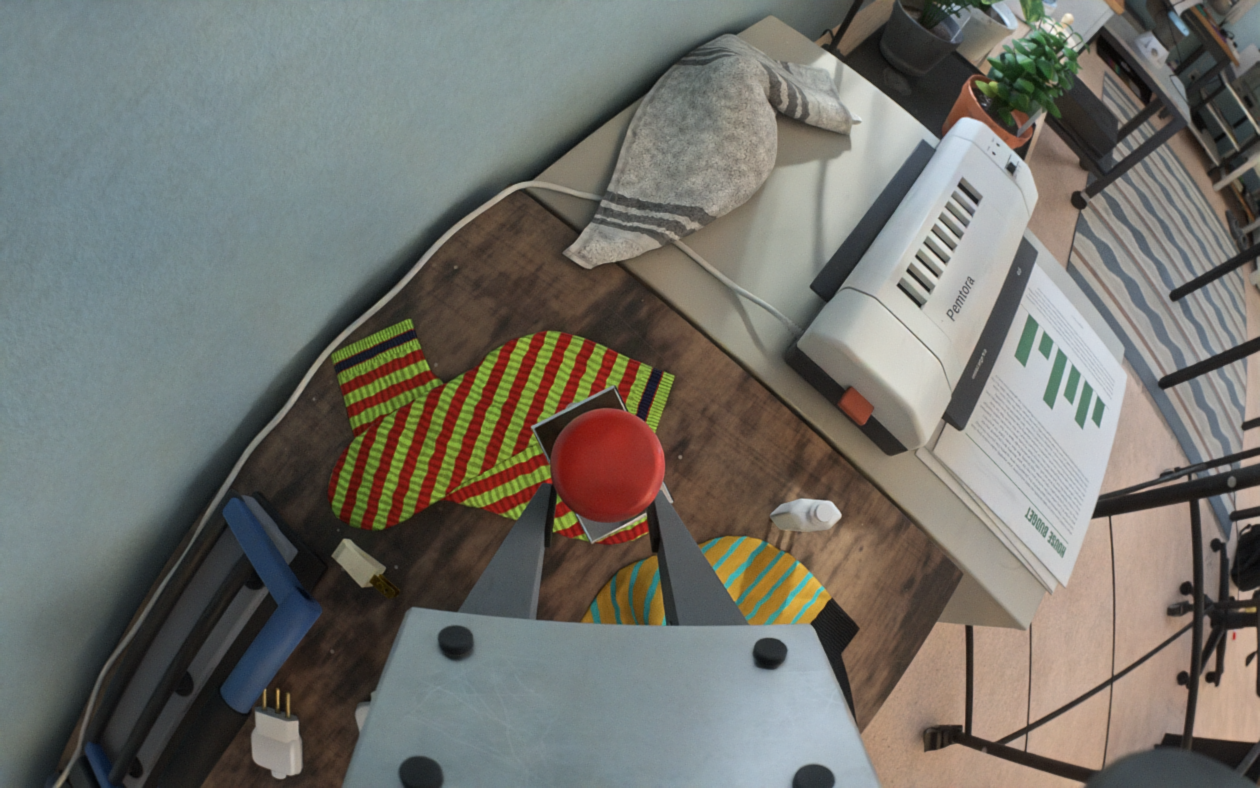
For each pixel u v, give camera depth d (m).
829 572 0.382
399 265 0.405
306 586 0.321
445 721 0.073
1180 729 1.191
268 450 0.342
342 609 0.327
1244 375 1.694
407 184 0.339
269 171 0.225
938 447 0.433
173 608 0.276
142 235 0.174
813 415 0.428
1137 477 1.364
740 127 0.436
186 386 0.266
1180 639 1.270
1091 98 1.353
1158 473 1.391
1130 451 1.380
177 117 0.152
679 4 0.423
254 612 0.306
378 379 0.362
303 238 0.286
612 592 0.354
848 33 0.701
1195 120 2.033
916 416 0.364
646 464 0.180
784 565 0.376
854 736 0.075
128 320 0.194
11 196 0.095
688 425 0.391
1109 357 0.502
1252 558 1.254
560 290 0.400
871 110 0.525
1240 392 1.649
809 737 0.075
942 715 1.098
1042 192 1.568
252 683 0.237
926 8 0.602
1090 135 1.363
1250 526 1.486
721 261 0.447
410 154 0.318
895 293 0.380
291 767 0.276
